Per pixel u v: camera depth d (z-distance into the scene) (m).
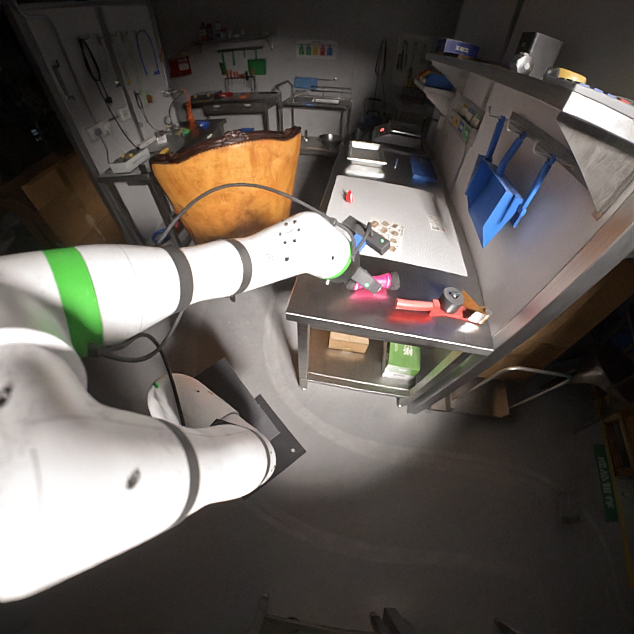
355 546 0.958
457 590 0.802
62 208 1.350
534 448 1.167
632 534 0.786
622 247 0.303
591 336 1.614
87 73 0.924
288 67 2.475
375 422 1.310
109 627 0.651
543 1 0.379
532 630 0.635
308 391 1.408
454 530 0.970
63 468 0.077
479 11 0.742
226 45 2.298
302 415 1.331
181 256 0.315
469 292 0.796
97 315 0.206
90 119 1.065
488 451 1.186
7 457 0.063
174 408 0.441
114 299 0.220
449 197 1.159
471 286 0.812
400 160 1.391
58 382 0.112
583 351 1.284
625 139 0.201
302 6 1.875
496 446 1.197
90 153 1.152
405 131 1.455
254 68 2.506
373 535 0.985
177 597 0.782
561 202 0.439
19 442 0.070
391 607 0.785
